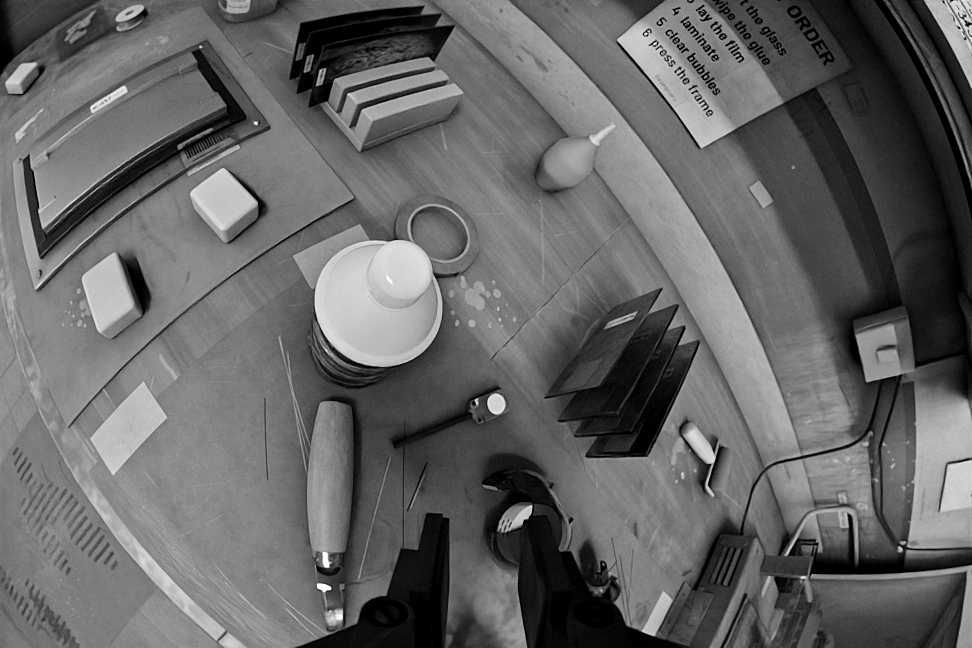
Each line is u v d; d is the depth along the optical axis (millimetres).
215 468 203
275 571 207
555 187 398
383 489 261
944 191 159
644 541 388
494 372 330
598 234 447
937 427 290
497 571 292
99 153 155
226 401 216
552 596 75
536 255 384
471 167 365
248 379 227
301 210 264
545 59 400
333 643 60
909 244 238
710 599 384
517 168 399
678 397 468
